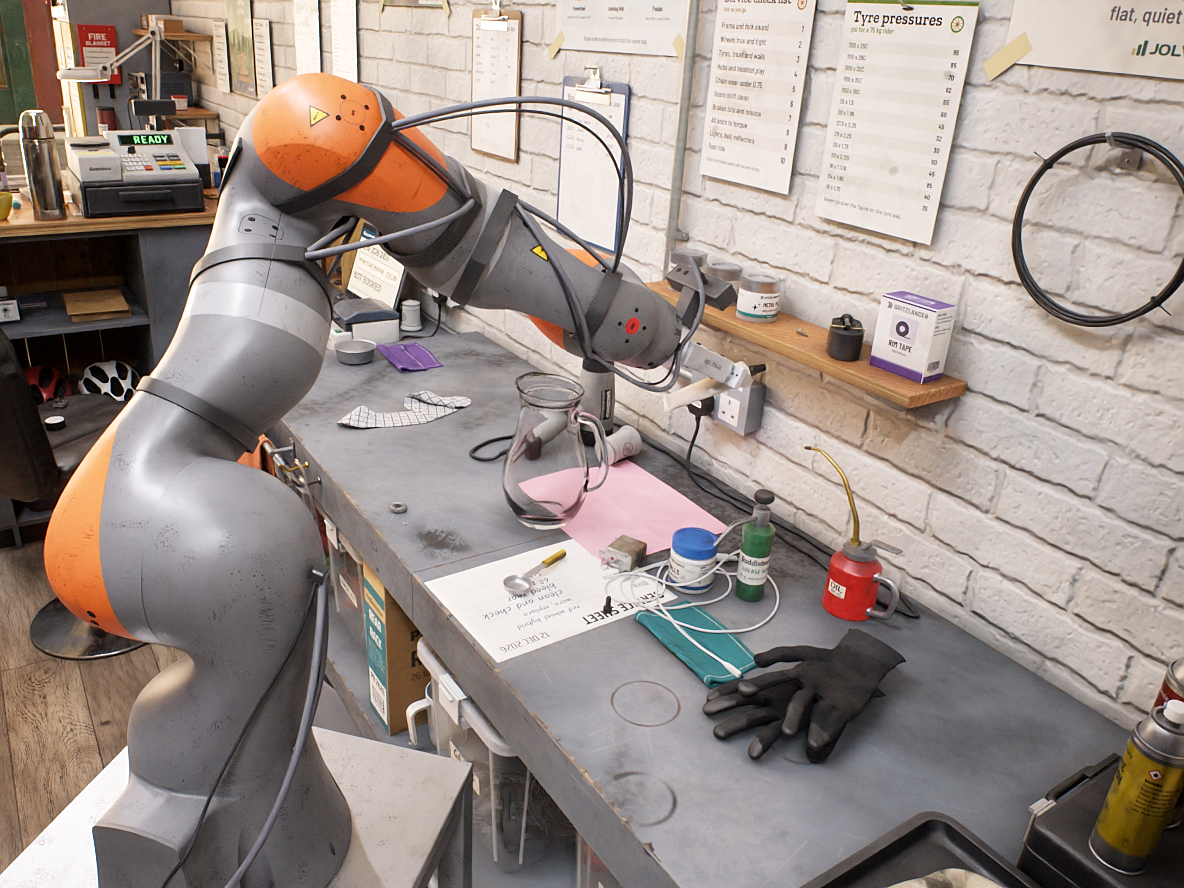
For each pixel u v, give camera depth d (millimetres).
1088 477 1100
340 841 960
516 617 1254
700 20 1519
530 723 1085
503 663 1162
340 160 875
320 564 809
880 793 993
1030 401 1147
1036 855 867
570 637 1220
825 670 1114
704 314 1458
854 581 1268
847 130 1296
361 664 1844
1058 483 1134
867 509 1405
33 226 2704
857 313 1355
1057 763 1049
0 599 2789
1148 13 948
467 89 2233
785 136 1395
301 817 905
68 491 799
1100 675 1130
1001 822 963
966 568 1271
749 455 1612
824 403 1442
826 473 1464
